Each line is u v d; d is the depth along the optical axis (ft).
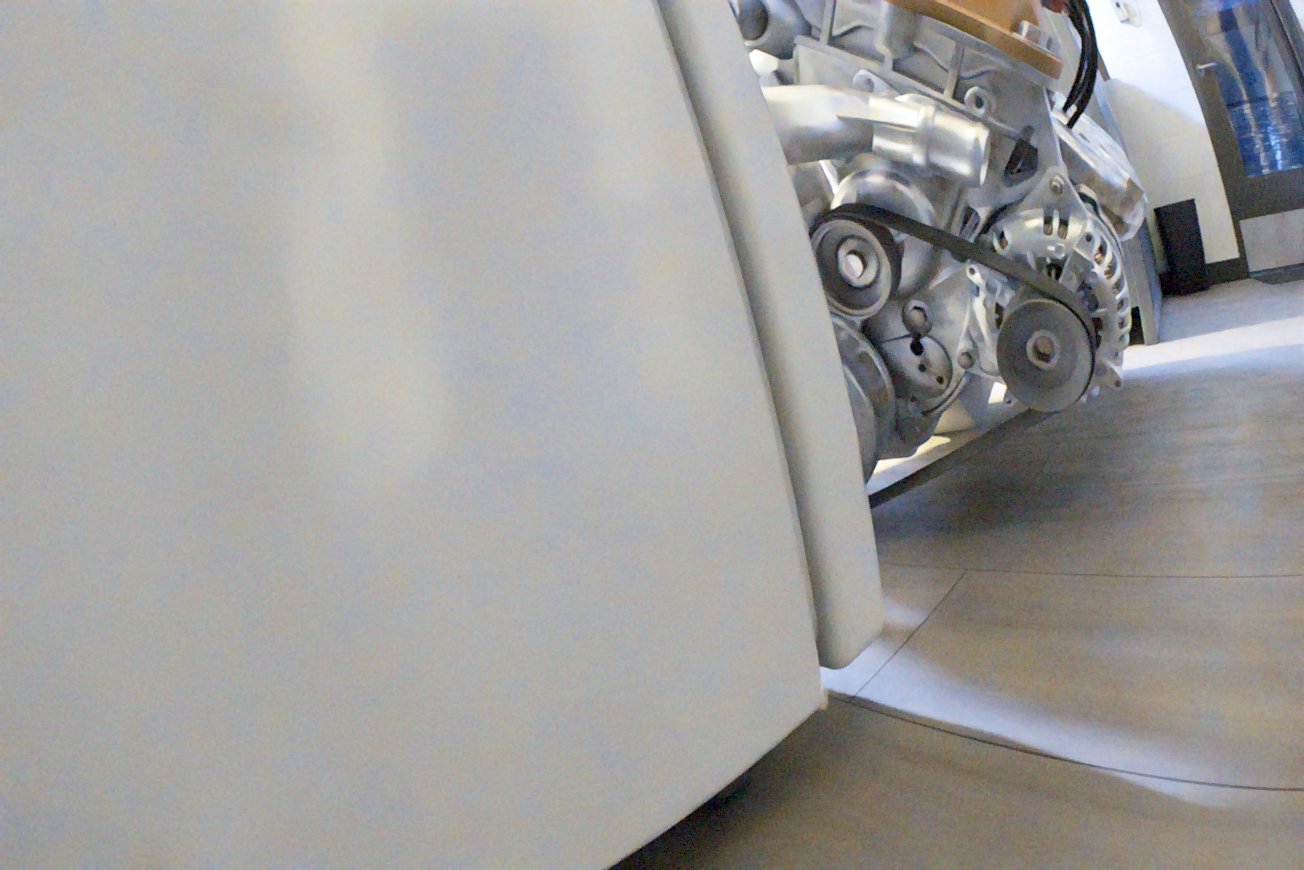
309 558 0.449
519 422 0.573
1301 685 0.275
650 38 0.692
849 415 0.861
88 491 0.311
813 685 0.791
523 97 0.585
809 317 0.819
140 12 0.292
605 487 0.623
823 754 0.857
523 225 0.583
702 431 0.697
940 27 0.984
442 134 0.531
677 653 0.662
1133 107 5.003
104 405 0.325
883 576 1.451
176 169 0.361
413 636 0.500
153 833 0.305
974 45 0.948
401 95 0.503
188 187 0.372
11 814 0.167
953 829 0.569
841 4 1.149
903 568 1.444
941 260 1.423
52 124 0.240
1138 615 0.719
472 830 0.511
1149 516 0.988
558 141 0.608
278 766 0.407
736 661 0.711
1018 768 0.602
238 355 0.414
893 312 1.652
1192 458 1.091
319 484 0.459
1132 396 1.936
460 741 0.516
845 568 0.837
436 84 0.525
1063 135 1.090
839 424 0.843
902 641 1.098
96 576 0.311
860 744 0.841
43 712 0.242
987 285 1.197
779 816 0.750
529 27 0.589
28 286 0.252
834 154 1.147
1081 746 0.558
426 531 0.515
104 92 0.284
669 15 0.748
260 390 0.428
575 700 0.588
